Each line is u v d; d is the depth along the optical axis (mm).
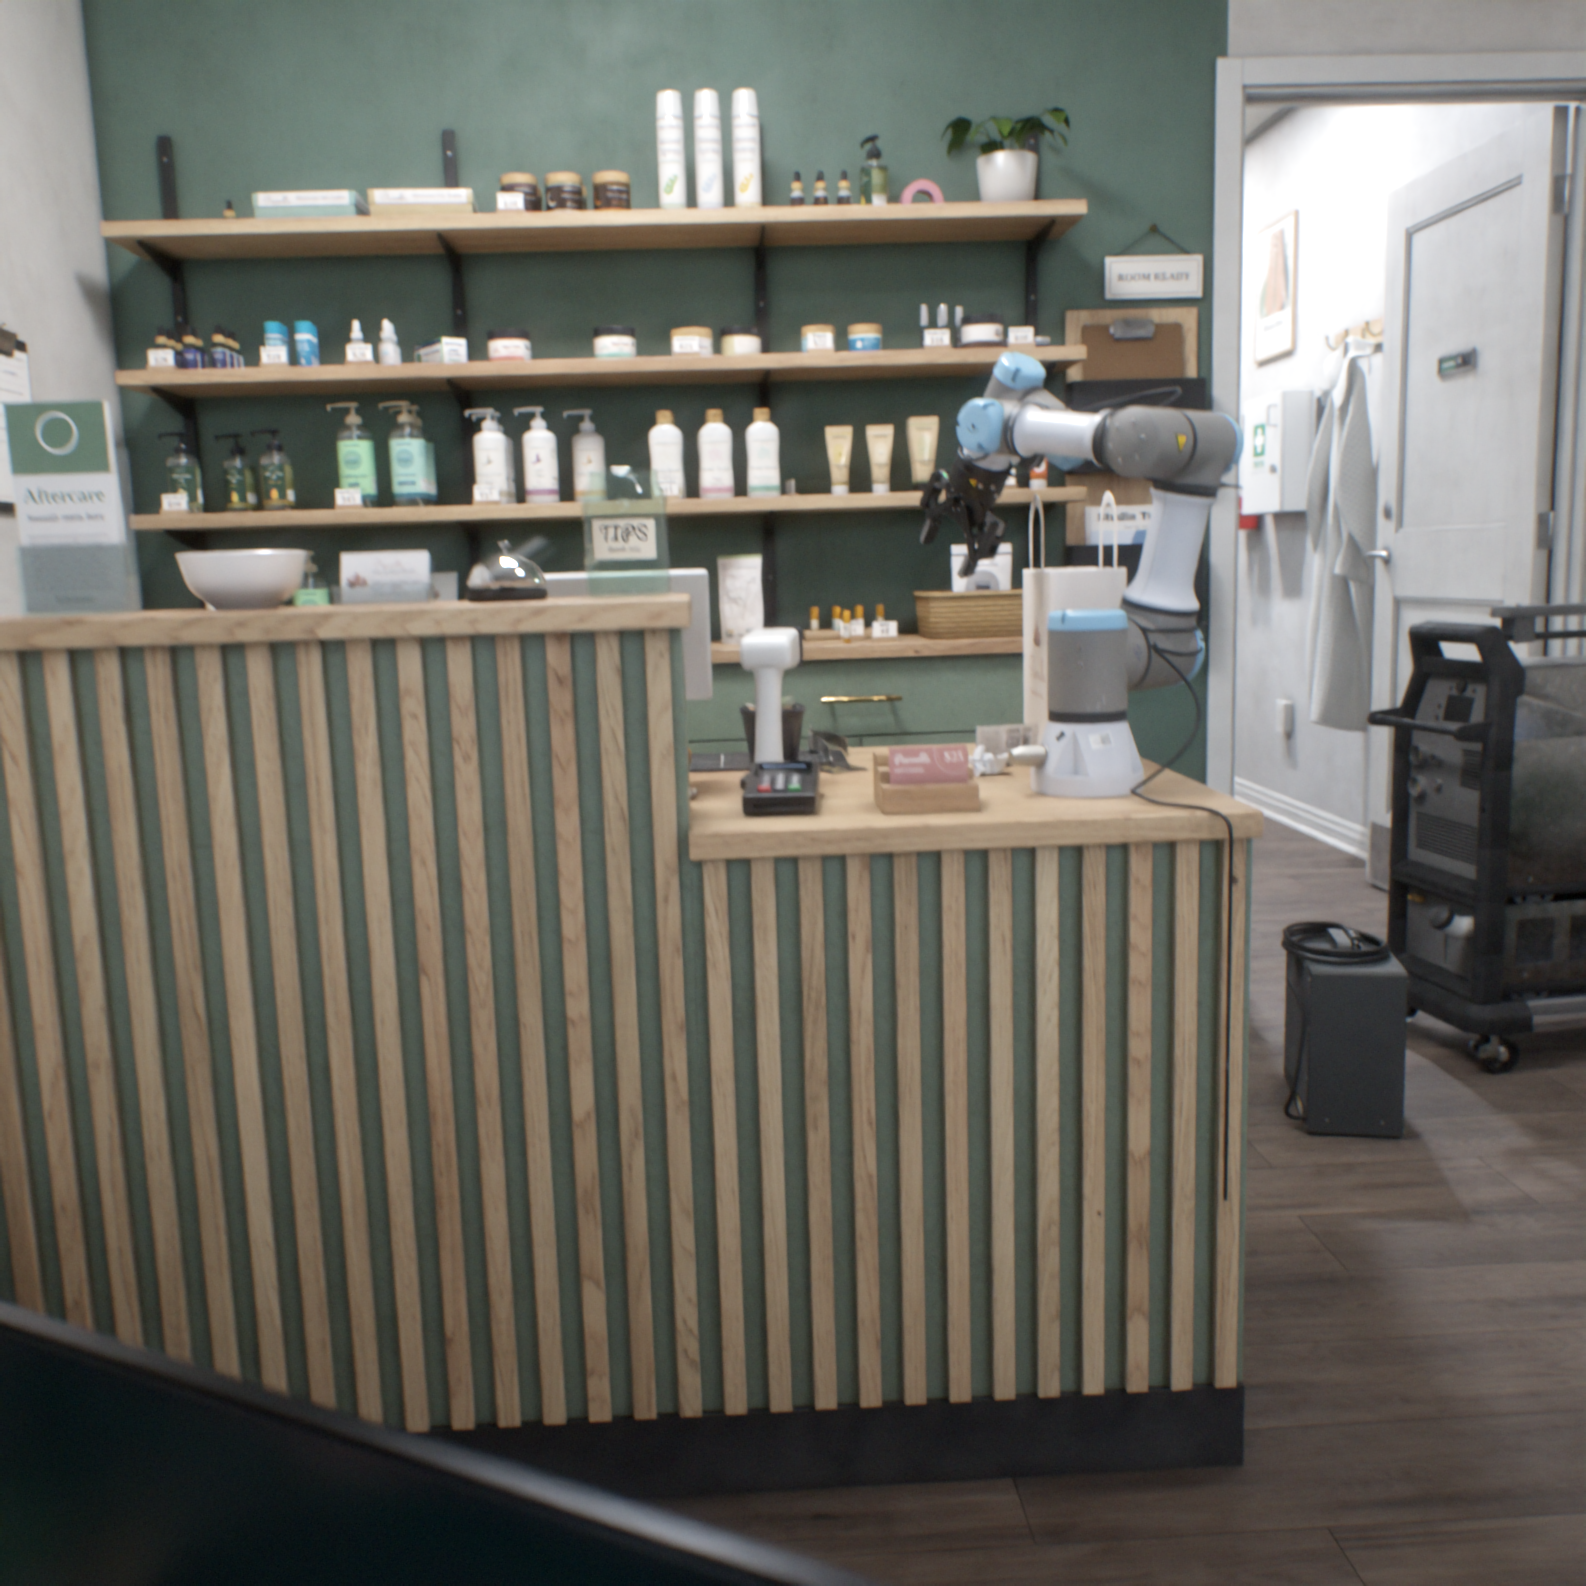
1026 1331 1642
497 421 3284
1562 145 3420
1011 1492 1634
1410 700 3054
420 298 3236
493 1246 1582
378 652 1496
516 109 3185
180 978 1522
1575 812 2839
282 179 3186
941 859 1540
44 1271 1580
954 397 3321
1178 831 1531
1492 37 3254
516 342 3065
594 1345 1605
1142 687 1719
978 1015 1584
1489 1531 1545
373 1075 1563
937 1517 1596
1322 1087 2581
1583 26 3260
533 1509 475
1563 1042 3036
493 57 3167
